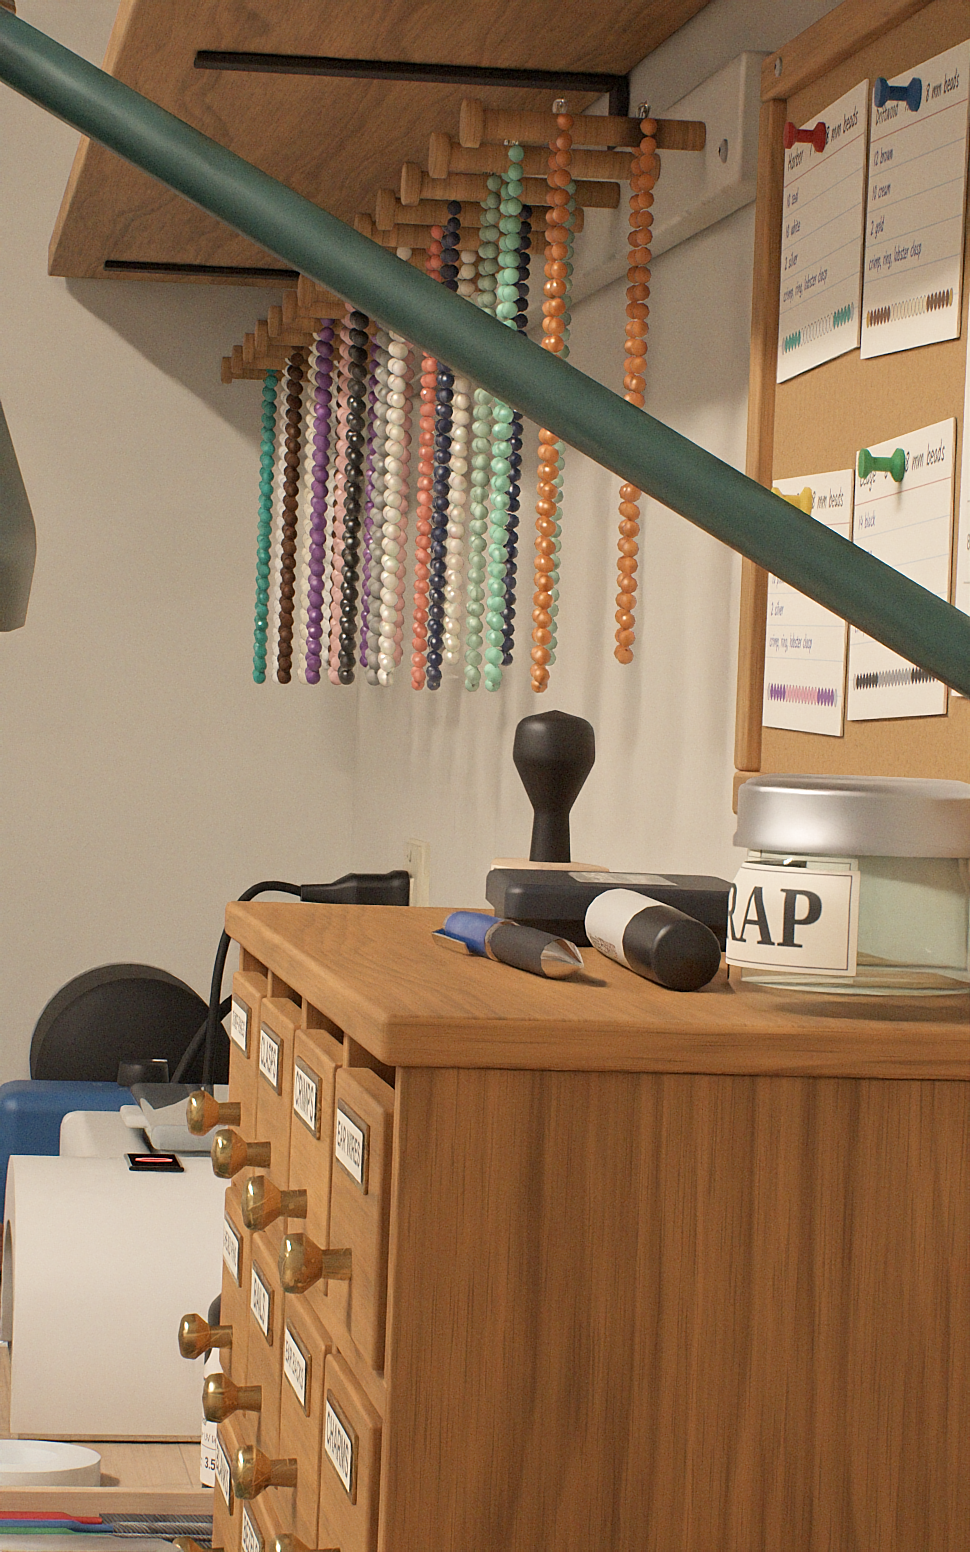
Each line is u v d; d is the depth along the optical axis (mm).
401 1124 773
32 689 2453
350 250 656
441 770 2067
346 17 1463
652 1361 781
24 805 2454
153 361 2457
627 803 1523
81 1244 1513
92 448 2454
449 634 1735
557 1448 779
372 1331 783
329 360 2047
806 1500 786
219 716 2469
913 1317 787
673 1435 782
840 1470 786
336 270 656
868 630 622
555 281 1319
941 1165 787
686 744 1410
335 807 2480
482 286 1495
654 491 635
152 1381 1499
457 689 2016
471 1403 776
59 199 2446
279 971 984
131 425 2456
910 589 619
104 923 2463
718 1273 782
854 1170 785
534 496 1783
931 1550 789
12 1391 1492
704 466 631
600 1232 779
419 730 2164
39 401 2448
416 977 872
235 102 1685
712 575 1374
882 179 1099
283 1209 916
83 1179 1560
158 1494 1335
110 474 2455
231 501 2466
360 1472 794
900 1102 786
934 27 1052
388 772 2299
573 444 643
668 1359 781
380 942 992
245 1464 914
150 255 2293
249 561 2468
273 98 1669
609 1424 780
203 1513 1337
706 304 1402
